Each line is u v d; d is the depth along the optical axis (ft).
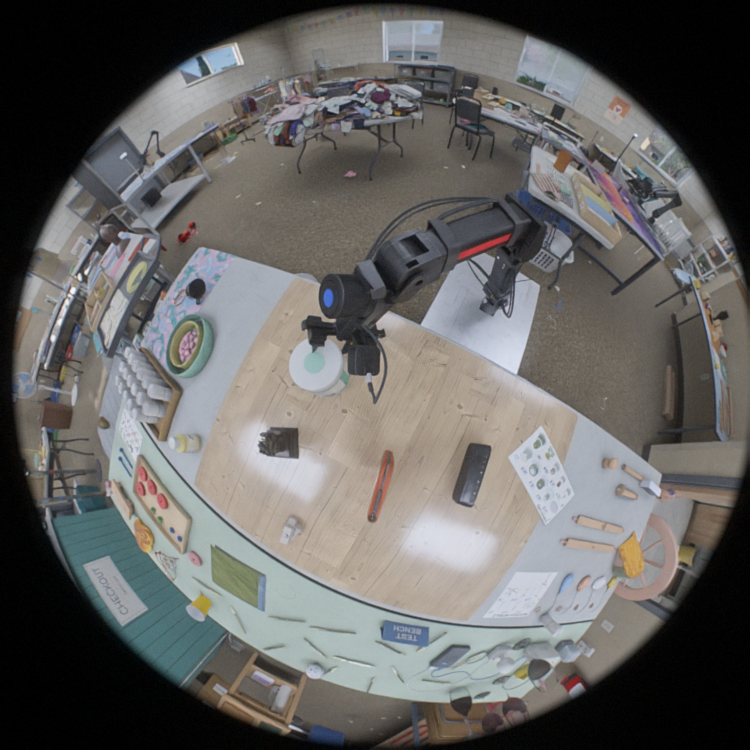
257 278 2.102
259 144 7.702
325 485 1.658
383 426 1.754
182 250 5.533
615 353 4.364
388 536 1.557
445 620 1.309
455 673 1.009
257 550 1.512
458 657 1.063
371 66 6.714
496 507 1.581
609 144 4.918
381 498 1.039
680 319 4.103
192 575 1.348
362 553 1.522
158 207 5.907
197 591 1.285
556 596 1.248
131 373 1.610
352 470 1.683
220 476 1.659
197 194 6.661
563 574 1.327
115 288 1.991
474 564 1.462
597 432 1.678
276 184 6.004
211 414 1.796
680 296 5.139
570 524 1.482
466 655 1.113
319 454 1.712
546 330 4.505
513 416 1.744
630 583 2.434
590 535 1.413
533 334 4.484
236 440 1.735
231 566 1.431
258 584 1.398
